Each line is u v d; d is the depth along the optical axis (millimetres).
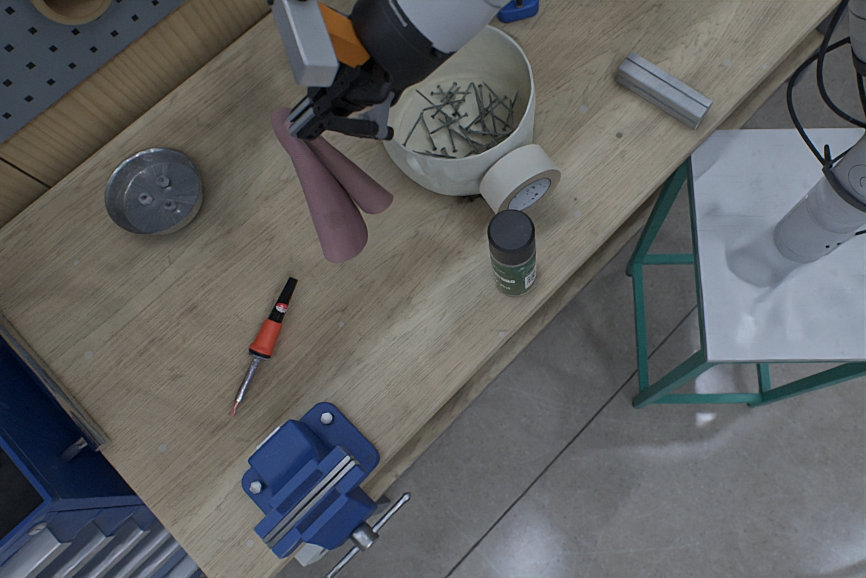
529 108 925
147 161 1028
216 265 1004
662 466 1769
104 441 923
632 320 1878
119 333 977
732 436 1789
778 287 1067
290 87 1087
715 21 1113
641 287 1766
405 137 1058
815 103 2061
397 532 1731
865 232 1084
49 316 985
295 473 830
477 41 1003
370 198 627
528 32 1111
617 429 1797
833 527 1723
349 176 607
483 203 1028
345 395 949
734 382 1828
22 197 1040
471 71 1078
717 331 1048
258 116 1073
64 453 920
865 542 1713
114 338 975
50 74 912
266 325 941
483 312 980
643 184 1034
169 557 1216
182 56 1080
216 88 1088
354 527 836
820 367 1837
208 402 948
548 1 1127
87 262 1008
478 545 1720
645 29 1110
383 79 494
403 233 1015
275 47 1108
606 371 1840
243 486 903
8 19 822
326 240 647
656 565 1703
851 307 1057
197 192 1024
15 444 861
